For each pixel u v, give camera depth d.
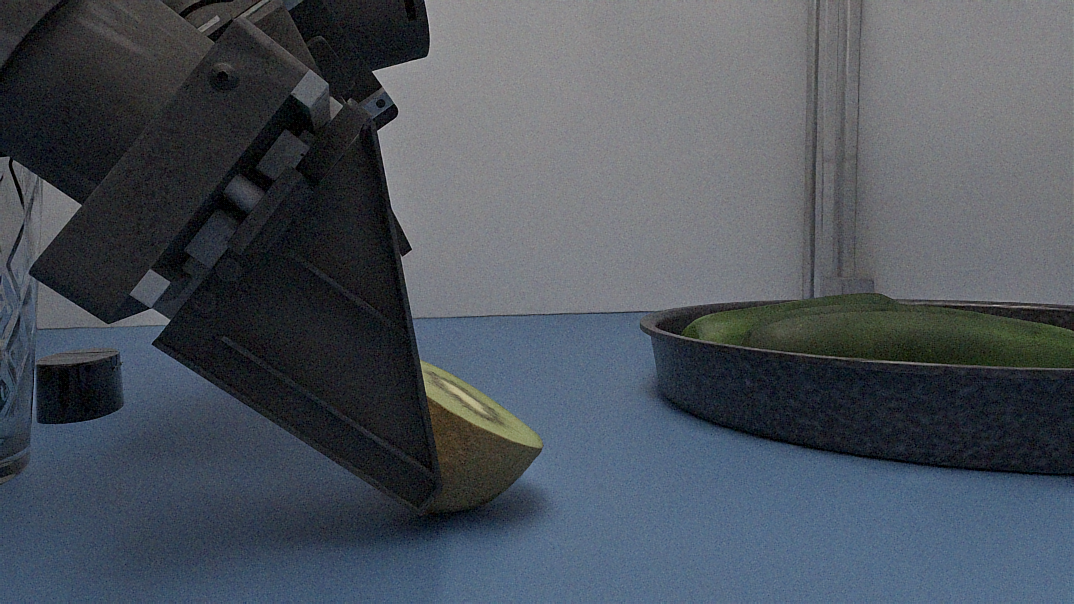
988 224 0.654
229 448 0.313
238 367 0.194
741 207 0.866
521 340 0.631
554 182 0.831
